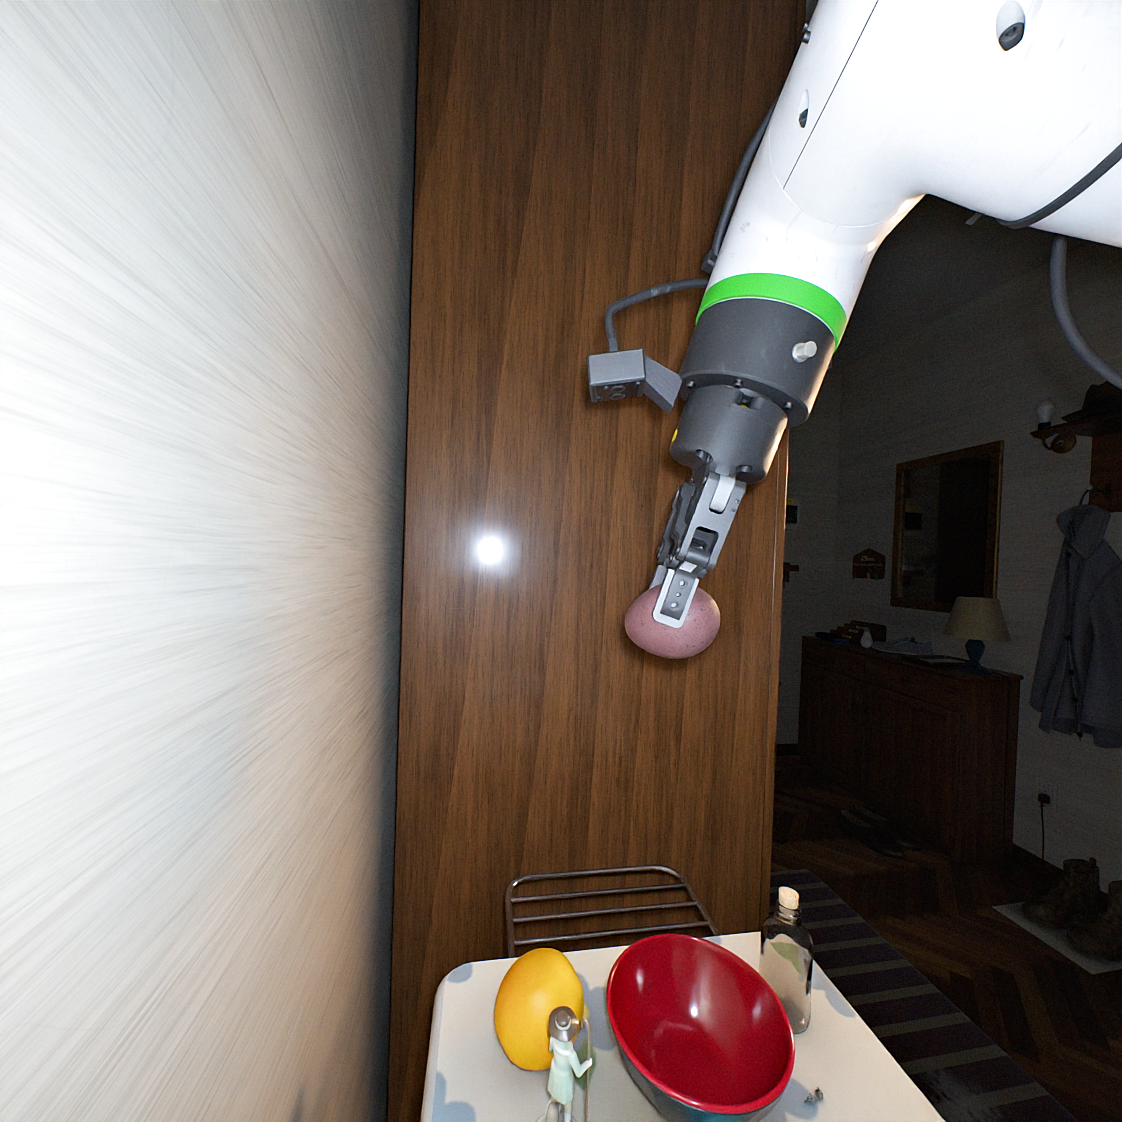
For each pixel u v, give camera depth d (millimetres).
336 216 385
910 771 2198
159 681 191
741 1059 335
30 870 138
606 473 681
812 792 2613
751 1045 336
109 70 157
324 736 396
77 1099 157
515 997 335
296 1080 357
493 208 647
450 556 647
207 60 209
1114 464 1752
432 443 640
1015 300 2117
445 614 647
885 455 2785
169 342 191
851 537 3024
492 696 660
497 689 661
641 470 690
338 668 429
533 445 663
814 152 244
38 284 135
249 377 255
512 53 647
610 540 684
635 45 676
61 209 141
